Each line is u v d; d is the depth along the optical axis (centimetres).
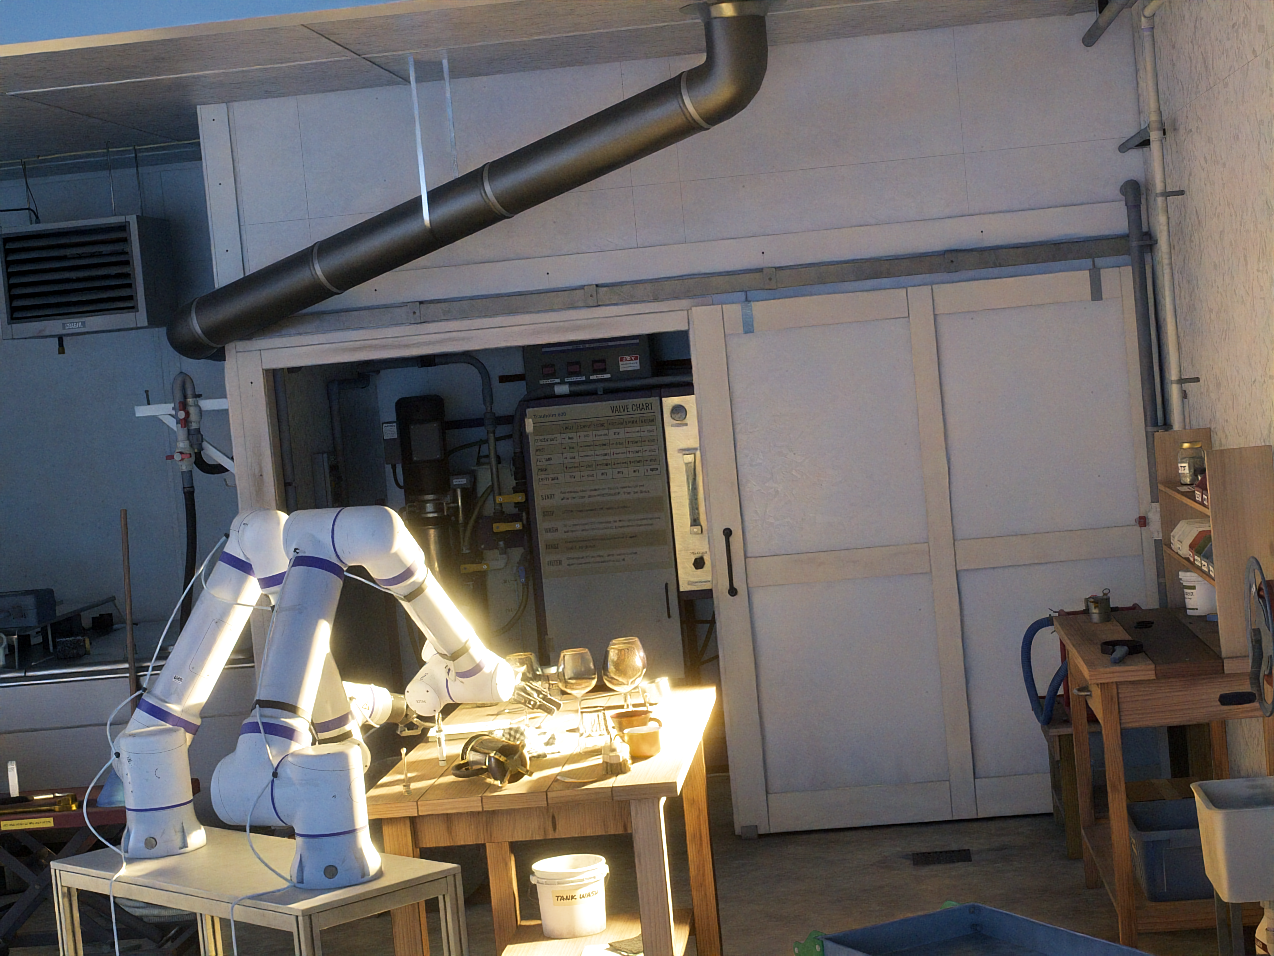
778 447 873.2
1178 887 651.5
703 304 877.4
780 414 872.4
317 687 533.0
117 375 1117.3
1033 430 864.5
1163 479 749.3
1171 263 766.3
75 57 736.1
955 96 865.6
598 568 1010.3
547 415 1008.2
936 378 864.3
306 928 489.8
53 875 564.1
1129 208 842.7
